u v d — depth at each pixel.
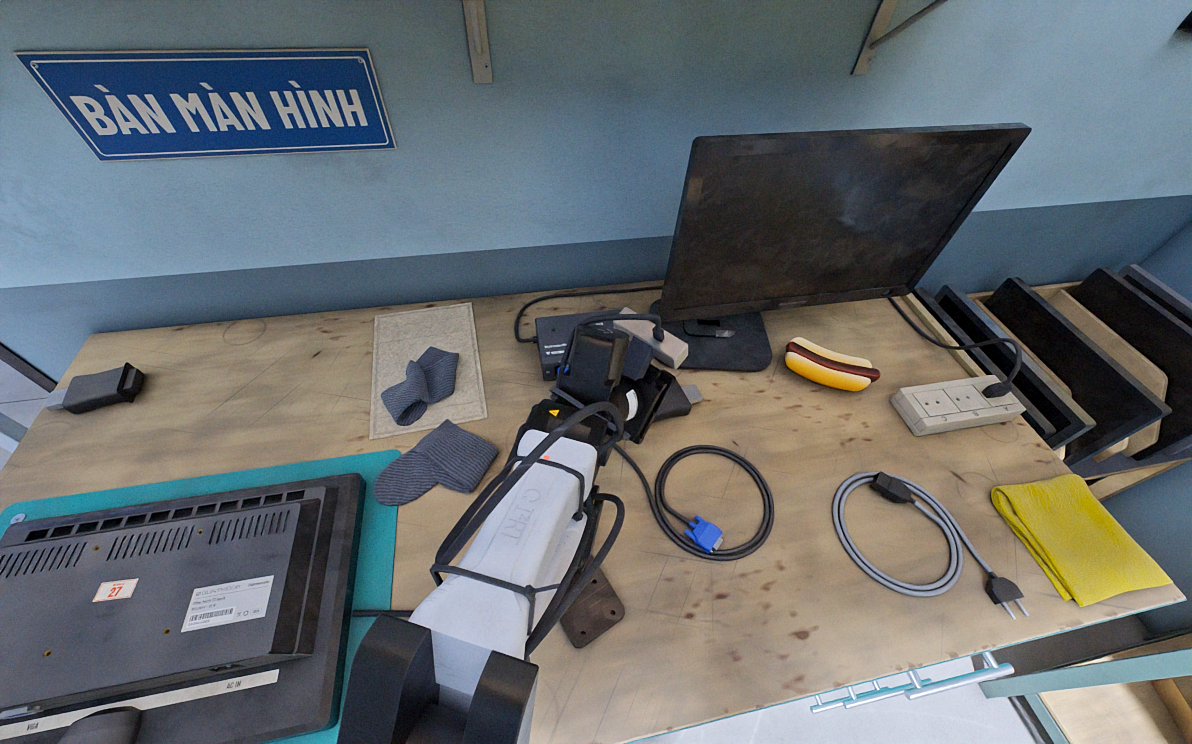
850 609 0.562
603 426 0.414
